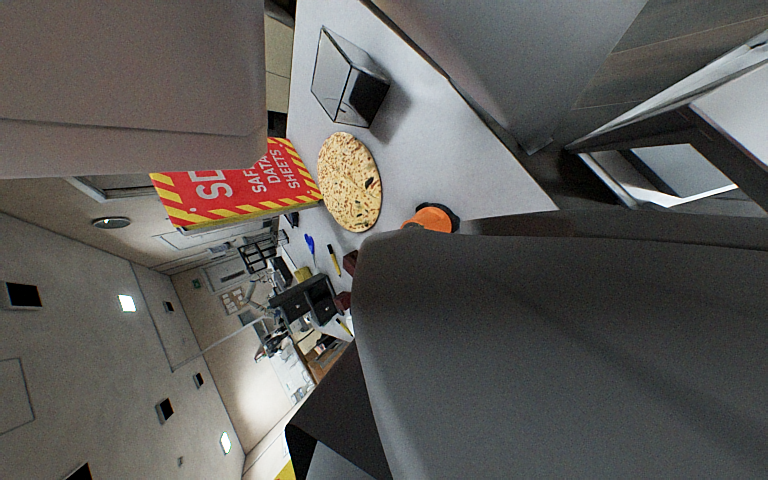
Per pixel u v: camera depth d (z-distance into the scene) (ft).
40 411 4.484
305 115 1.364
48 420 4.540
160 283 13.185
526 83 0.280
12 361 4.442
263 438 13.613
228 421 12.914
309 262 2.860
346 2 0.789
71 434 4.816
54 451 4.386
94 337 6.659
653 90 1.595
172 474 6.974
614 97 1.745
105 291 8.141
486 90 0.231
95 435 5.293
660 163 1.290
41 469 4.071
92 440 5.172
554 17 0.172
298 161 1.663
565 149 2.090
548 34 0.192
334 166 1.270
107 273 8.773
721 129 0.374
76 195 6.452
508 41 0.168
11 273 5.253
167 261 13.178
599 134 0.931
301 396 15.693
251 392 14.471
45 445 4.296
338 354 3.339
